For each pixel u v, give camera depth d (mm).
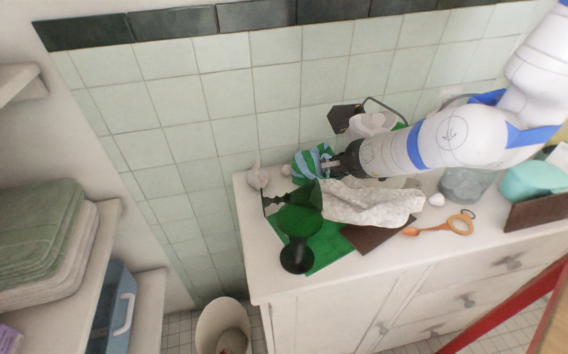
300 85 619
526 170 574
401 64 634
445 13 575
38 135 575
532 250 629
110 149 625
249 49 543
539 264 724
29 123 555
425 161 335
